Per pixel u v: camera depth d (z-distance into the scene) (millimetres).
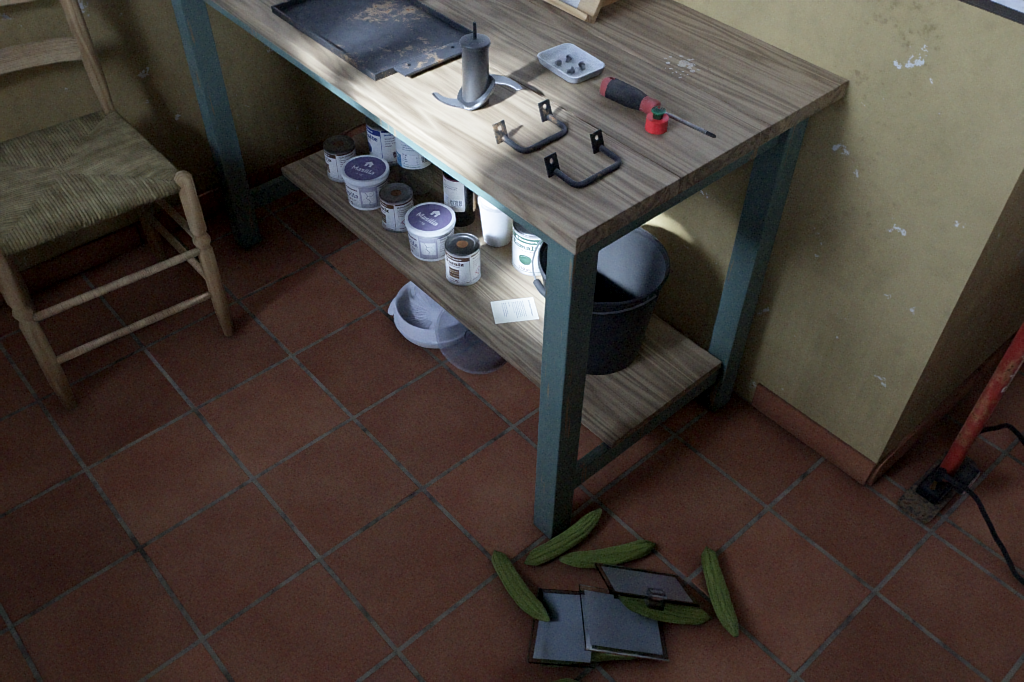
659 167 1328
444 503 1893
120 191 1866
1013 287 1837
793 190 1708
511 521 1864
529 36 1602
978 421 1759
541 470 1709
